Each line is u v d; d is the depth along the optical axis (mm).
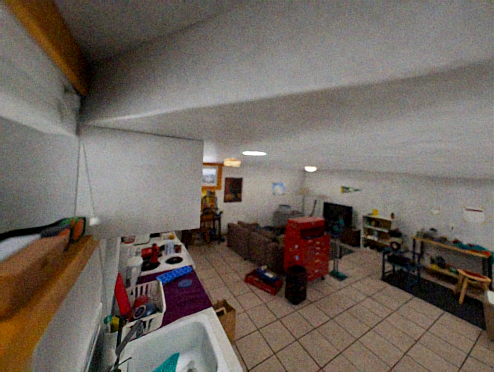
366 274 3582
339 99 259
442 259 3622
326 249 3245
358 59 211
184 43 333
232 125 428
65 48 339
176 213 613
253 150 864
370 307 2685
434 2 186
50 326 410
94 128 501
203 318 1212
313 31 234
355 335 2206
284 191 6534
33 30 265
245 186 5697
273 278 2974
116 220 528
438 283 3468
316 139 542
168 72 349
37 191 457
